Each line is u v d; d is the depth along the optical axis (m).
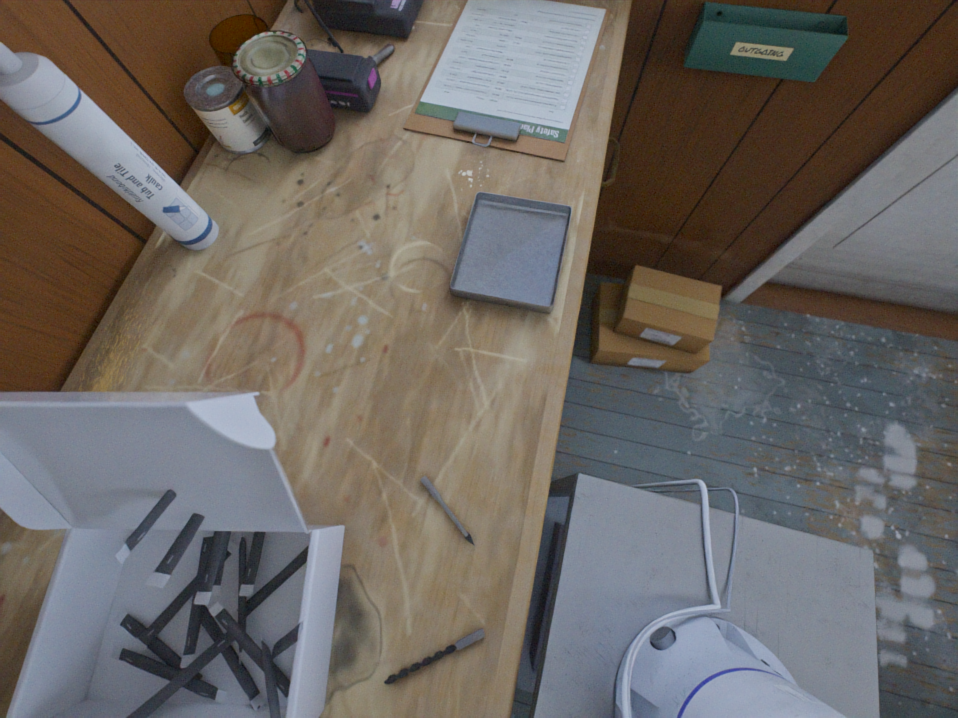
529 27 0.630
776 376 1.348
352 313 0.482
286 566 0.387
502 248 0.499
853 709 0.453
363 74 0.559
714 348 1.389
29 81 0.322
